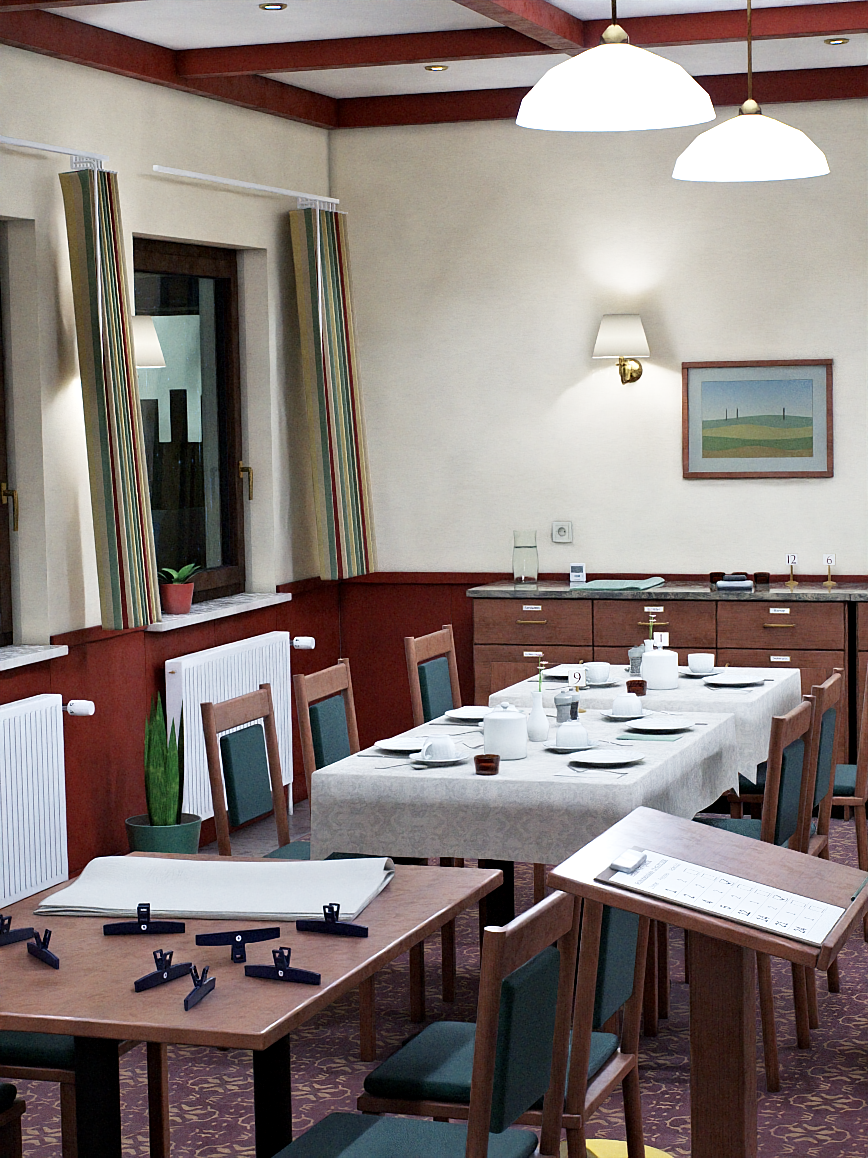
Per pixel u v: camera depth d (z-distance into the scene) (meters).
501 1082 3.525
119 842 8.118
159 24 7.747
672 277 9.496
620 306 9.576
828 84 9.161
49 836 7.398
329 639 9.981
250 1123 5.436
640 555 9.638
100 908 4.253
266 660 9.035
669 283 9.502
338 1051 6.011
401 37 8.059
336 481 9.372
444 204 9.783
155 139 8.344
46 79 7.580
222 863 4.520
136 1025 3.522
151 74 8.150
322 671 6.691
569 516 9.722
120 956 3.936
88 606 7.886
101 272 7.514
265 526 9.409
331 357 9.394
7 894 7.141
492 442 9.803
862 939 7.096
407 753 6.044
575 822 5.571
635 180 9.512
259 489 9.403
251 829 9.072
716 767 6.416
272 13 7.567
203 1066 5.902
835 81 9.151
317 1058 5.952
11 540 7.641
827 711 6.284
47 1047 4.394
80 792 7.842
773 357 9.391
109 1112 3.800
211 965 3.862
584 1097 4.037
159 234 8.381
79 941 4.050
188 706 8.363
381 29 7.952
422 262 9.835
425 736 6.239
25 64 7.448
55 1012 3.588
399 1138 3.816
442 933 6.452
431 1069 4.198
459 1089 4.107
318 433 9.331
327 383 9.353
